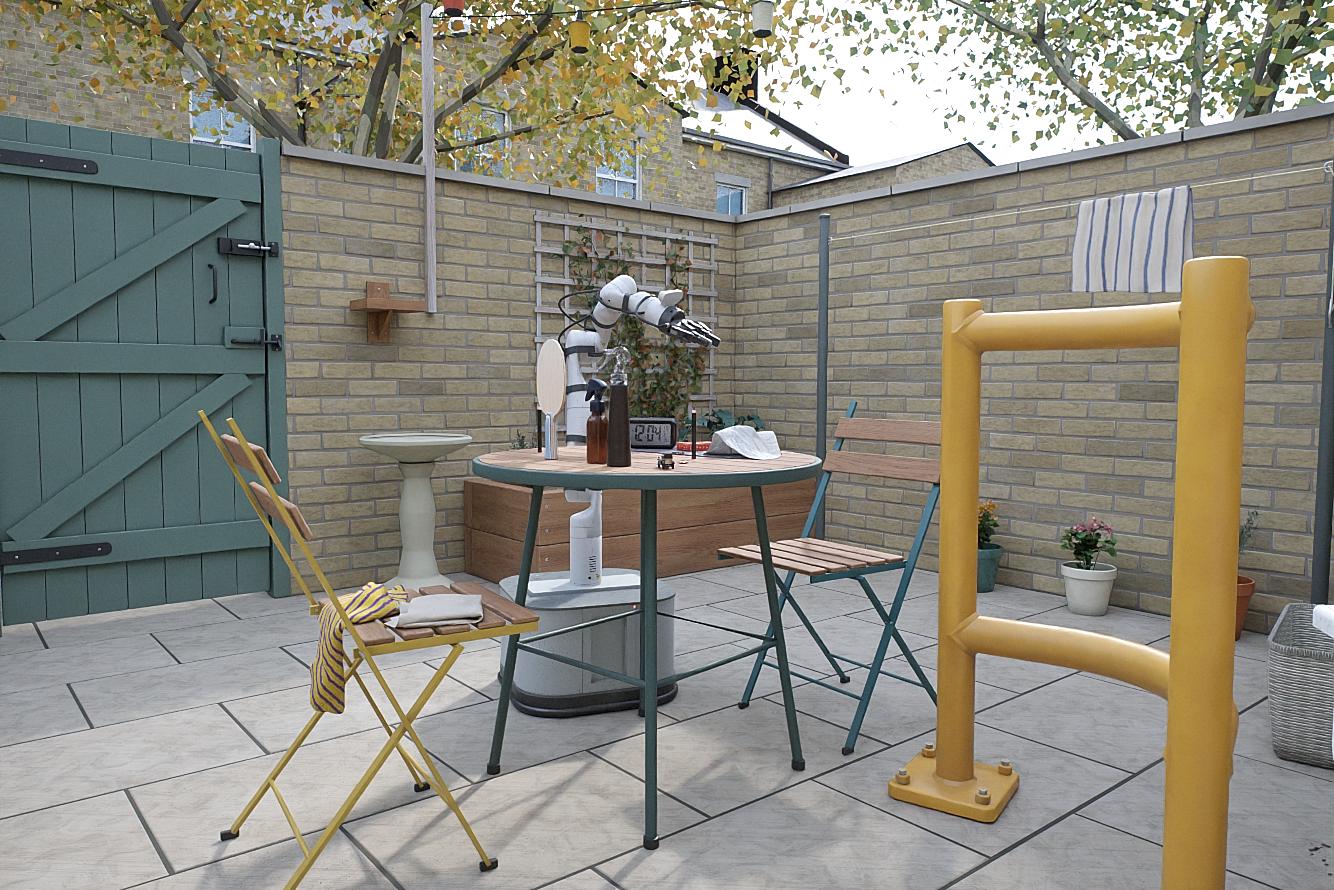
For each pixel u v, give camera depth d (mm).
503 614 1779
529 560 2104
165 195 3512
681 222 5089
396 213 4061
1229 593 1277
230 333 3656
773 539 4703
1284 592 3292
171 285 3541
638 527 4145
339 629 1690
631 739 2347
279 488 3809
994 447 4141
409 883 1671
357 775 2123
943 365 1982
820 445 4165
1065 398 3881
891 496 4584
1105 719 2495
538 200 4510
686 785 2081
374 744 2304
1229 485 1264
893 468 2508
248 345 3700
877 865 1738
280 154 3758
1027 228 3981
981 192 4140
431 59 4086
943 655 2011
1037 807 1981
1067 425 3878
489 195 4340
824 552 2429
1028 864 1745
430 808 1963
